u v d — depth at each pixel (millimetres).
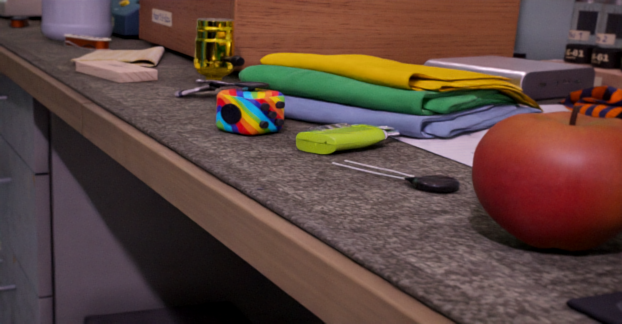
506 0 928
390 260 334
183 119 614
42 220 1167
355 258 339
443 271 324
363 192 433
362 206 408
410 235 366
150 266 1240
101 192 1178
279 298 1344
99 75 811
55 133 1128
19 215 1287
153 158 532
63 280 1194
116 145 606
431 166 497
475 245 356
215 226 447
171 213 1228
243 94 557
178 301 1275
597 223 326
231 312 1217
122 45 1124
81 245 1189
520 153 327
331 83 599
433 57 917
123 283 1231
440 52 918
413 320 290
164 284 1258
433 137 573
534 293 305
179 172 491
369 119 579
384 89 581
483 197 345
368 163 498
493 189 336
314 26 858
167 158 510
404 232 370
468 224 385
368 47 886
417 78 602
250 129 557
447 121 584
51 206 1172
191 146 526
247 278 1310
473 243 359
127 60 901
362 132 528
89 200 1174
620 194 320
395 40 895
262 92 563
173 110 650
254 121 556
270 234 387
